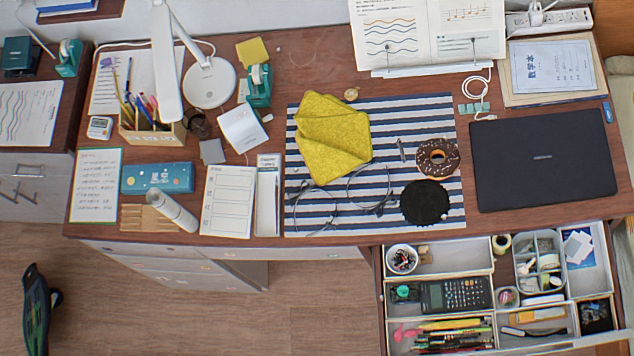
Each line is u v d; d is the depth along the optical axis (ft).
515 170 4.523
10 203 5.813
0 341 5.739
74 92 4.957
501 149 4.634
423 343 4.091
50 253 6.374
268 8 5.260
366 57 4.984
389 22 4.879
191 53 5.322
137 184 4.444
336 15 5.420
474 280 4.371
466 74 5.124
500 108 4.921
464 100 4.977
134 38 5.452
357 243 4.306
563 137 4.671
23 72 5.033
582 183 4.429
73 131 4.830
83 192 4.453
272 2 5.199
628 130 5.444
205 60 5.061
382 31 4.905
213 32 5.474
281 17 5.377
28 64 4.959
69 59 5.147
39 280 5.725
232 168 4.623
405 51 4.982
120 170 4.597
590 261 4.453
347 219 4.382
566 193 4.388
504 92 4.920
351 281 6.343
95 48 5.536
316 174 4.598
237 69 5.211
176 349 5.750
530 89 4.912
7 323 5.850
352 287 6.299
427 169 4.491
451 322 4.136
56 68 4.922
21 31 5.209
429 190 4.509
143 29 5.350
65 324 5.851
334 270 6.423
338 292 6.261
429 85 5.073
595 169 4.492
